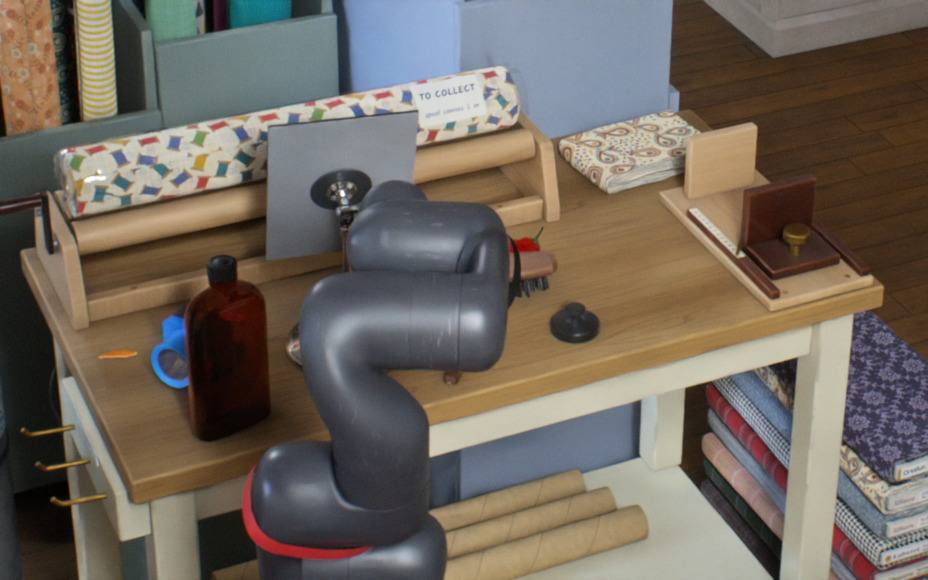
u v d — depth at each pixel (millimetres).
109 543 2904
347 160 2484
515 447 3336
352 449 1851
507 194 2906
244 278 2673
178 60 3282
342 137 2452
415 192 2237
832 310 2714
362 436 1837
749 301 2695
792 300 2682
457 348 1835
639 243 2807
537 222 2845
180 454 2379
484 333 1833
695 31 5207
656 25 3117
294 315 2630
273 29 3335
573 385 2567
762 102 4894
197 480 2371
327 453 1935
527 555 3072
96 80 3248
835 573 3105
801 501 2890
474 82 2788
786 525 2943
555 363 2560
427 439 1889
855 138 4759
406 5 3139
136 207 2682
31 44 3215
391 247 1928
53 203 2641
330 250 2599
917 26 5266
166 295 2631
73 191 2587
